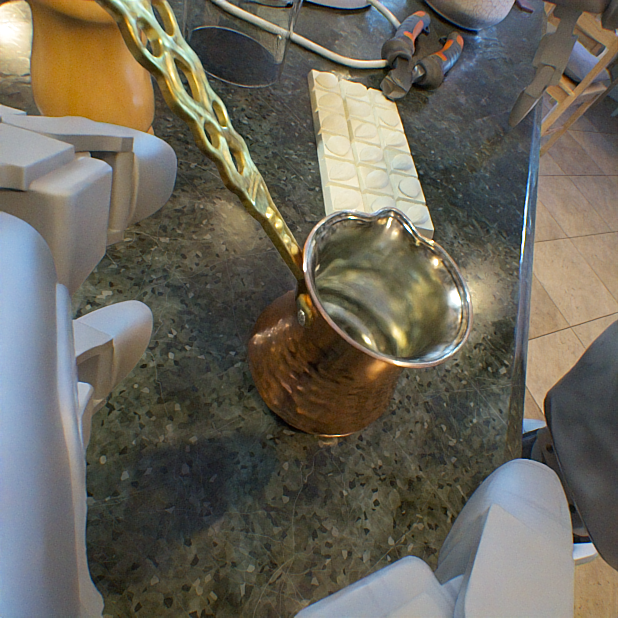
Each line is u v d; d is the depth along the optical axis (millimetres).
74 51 157
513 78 482
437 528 175
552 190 2379
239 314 194
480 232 298
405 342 174
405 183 279
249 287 204
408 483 181
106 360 121
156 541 139
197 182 227
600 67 1850
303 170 264
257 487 159
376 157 284
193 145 241
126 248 191
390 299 179
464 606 53
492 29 549
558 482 85
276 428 173
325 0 392
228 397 173
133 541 137
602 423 273
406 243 158
